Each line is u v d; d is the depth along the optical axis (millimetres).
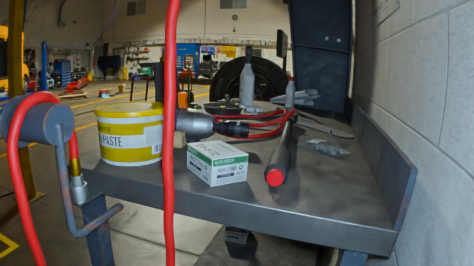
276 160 466
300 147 685
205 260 1347
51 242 1758
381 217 367
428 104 346
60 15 13652
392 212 353
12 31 1741
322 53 1439
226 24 14539
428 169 335
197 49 15287
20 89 1984
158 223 2073
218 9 14374
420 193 356
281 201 414
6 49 1822
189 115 649
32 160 3256
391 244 340
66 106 346
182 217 2164
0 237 1728
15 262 1513
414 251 334
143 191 475
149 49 16811
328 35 1386
